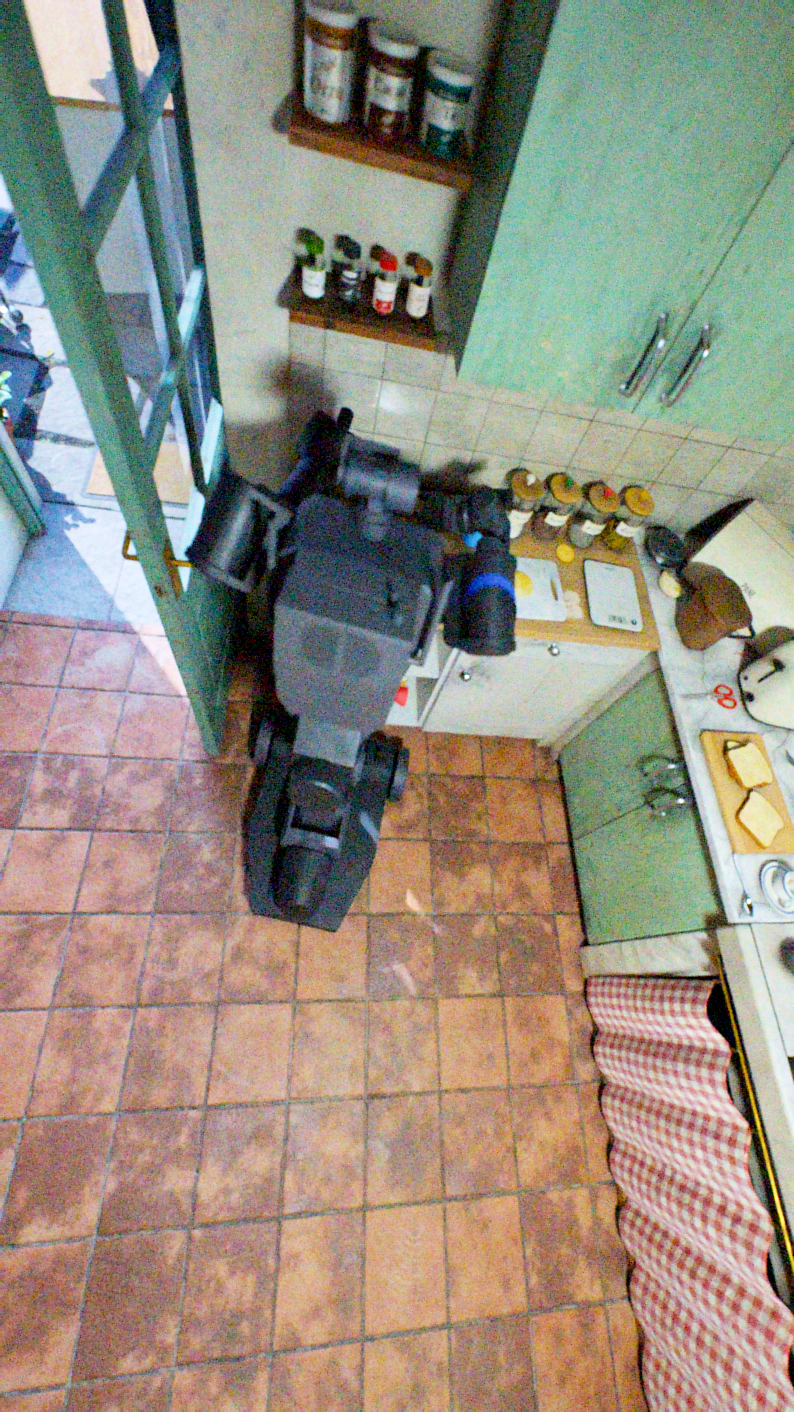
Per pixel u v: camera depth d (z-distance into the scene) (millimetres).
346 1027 1737
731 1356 1200
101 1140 1497
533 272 870
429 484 1610
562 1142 1721
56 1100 1513
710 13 640
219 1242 1456
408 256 1112
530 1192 1649
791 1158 1065
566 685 1840
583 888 1975
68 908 1721
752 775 1374
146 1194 1468
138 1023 1628
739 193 788
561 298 904
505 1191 1637
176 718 2066
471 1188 1621
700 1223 1271
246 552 835
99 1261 1394
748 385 1046
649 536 1733
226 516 798
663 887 1542
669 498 1680
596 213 805
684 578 1715
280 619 719
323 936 1839
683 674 1535
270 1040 1679
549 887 2080
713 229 826
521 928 1989
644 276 879
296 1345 1402
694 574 1677
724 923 1314
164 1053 1610
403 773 1953
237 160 976
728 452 1537
